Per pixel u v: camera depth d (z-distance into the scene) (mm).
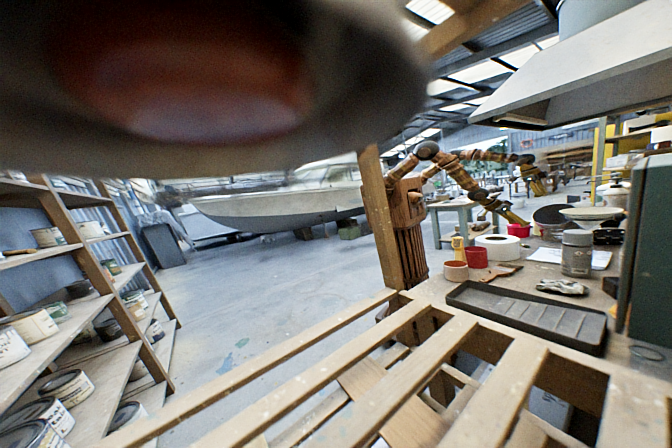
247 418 295
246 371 379
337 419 275
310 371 357
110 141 146
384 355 620
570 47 691
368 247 3881
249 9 72
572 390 453
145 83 74
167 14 61
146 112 89
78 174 55
